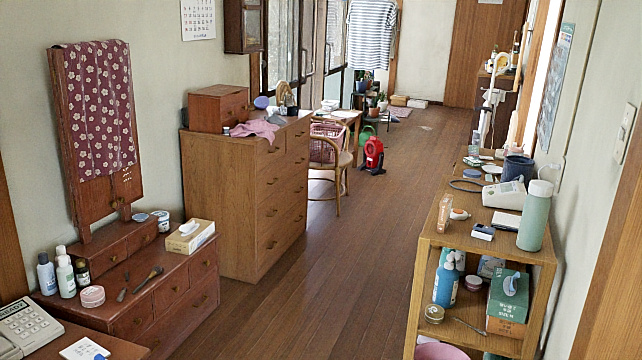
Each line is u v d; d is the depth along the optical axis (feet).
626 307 3.172
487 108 11.793
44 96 5.872
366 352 7.372
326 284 9.110
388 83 26.789
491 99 16.404
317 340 7.587
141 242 7.218
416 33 25.458
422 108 25.233
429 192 13.857
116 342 5.430
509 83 16.259
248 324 7.886
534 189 4.655
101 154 6.251
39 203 6.052
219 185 8.540
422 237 5.047
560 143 6.334
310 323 7.983
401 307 8.514
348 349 7.421
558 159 6.281
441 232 5.158
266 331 7.739
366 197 13.293
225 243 8.925
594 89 4.792
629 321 3.195
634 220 2.983
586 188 4.433
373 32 16.296
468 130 21.127
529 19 18.383
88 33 6.351
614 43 4.270
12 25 5.332
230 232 8.798
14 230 5.713
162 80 7.946
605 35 4.688
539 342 5.440
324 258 10.031
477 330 5.438
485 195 5.921
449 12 24.561
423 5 24.886
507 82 16.271
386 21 16.043
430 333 5.393
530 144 10.502
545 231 5.312
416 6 25.021
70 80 5.684
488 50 24.308
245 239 8.730
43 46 5.746
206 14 8.790
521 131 15.248
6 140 5.489
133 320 6.143
